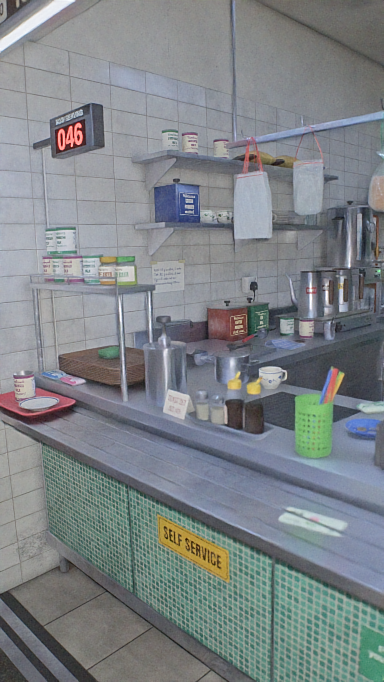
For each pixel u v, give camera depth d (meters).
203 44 2.548
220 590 1.438
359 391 2.929
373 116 1.471
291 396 1.661
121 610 1.978
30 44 1.926
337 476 1.100
